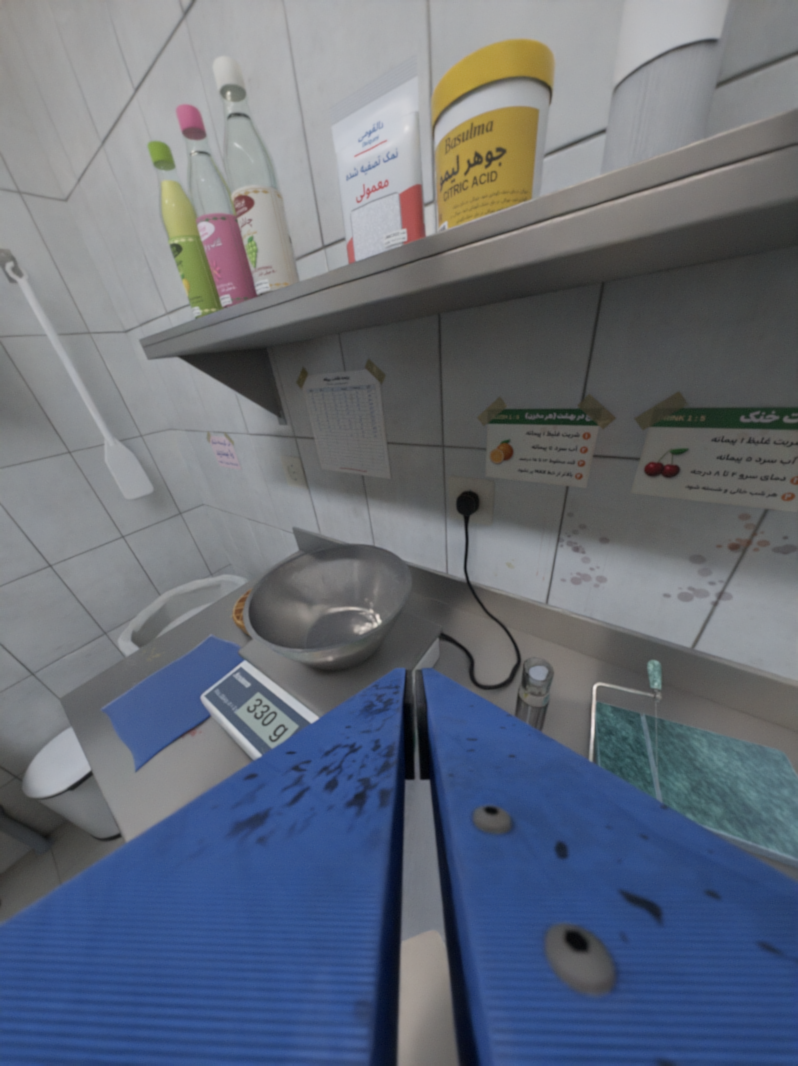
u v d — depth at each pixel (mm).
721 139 150
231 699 498
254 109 471
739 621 421
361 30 362
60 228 874
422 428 562
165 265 757
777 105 244
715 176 156
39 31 639
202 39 466
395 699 63
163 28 491
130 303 927
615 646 532
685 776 392
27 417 905
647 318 339
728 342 315
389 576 566
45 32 632
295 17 391
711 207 161
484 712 54
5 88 758
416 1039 272
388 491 682
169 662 673
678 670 489
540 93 237
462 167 257
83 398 952
